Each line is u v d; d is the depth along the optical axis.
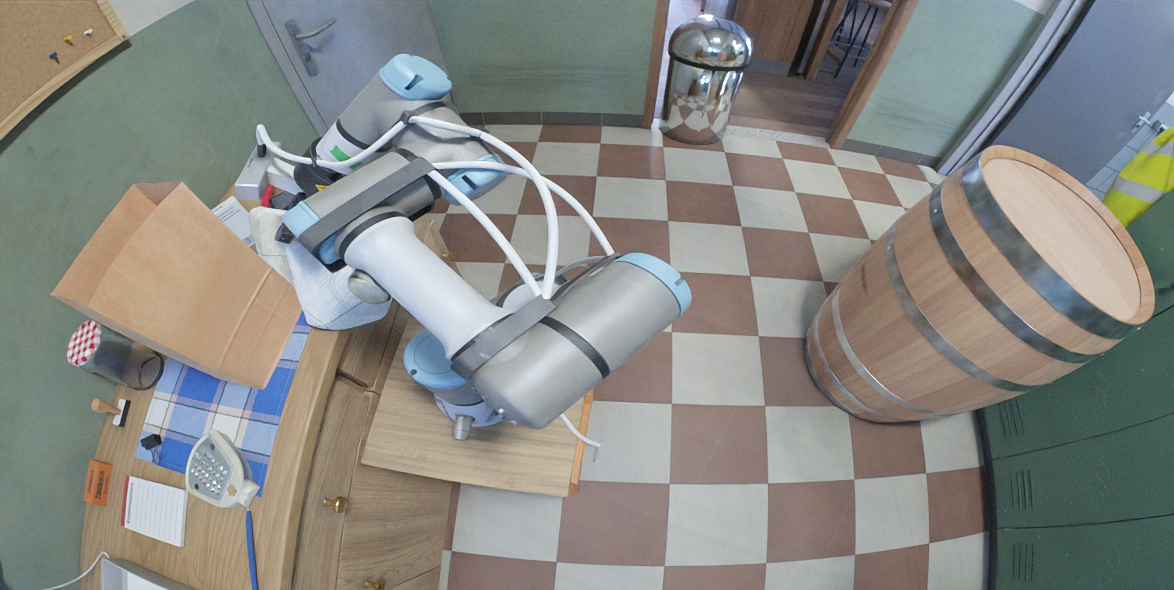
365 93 0.310
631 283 0.320
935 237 0.765
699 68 1.614
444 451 0.617
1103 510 0.598
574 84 1.881
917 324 0.841
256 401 0.510
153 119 0.507
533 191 1.868
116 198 0.481
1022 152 0.723
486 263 1.658
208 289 0.405
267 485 0.451
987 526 1.068
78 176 0.392
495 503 1.198
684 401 1.371
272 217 0.540
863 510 1.154
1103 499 0.613
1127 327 0.471
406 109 0.314
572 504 1.200
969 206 0.671
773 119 2.232
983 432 1.247
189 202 0.351
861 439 1.284
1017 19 1.013
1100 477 0.651
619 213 1.795
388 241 0.299
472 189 0.345
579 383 0.298
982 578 0.961
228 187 0.756
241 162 0.776
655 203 1.829
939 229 0.752
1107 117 1.186
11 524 0.235
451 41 1.631
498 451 0.619
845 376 1.178
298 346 0.556
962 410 0.940
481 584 1.061
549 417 0.295
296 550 0.451
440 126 0.302
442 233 1.742
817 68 2.451
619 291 0.317
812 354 1.368
